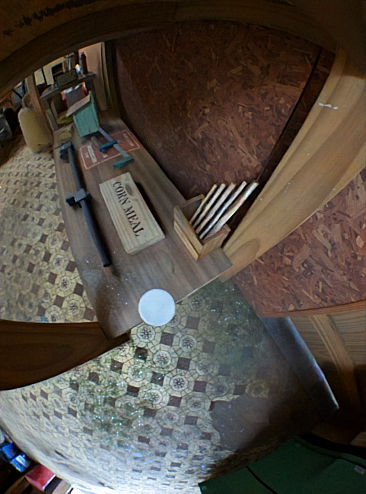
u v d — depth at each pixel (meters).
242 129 0.283
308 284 0.329
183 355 0.561
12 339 0.112
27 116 0.635
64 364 0.184
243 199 0.343
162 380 0.515
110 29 0.093
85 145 0.667
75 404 0.409
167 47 0.257
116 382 0.488
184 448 0.384
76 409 0.398
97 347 0.318
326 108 0.109
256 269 0.500
